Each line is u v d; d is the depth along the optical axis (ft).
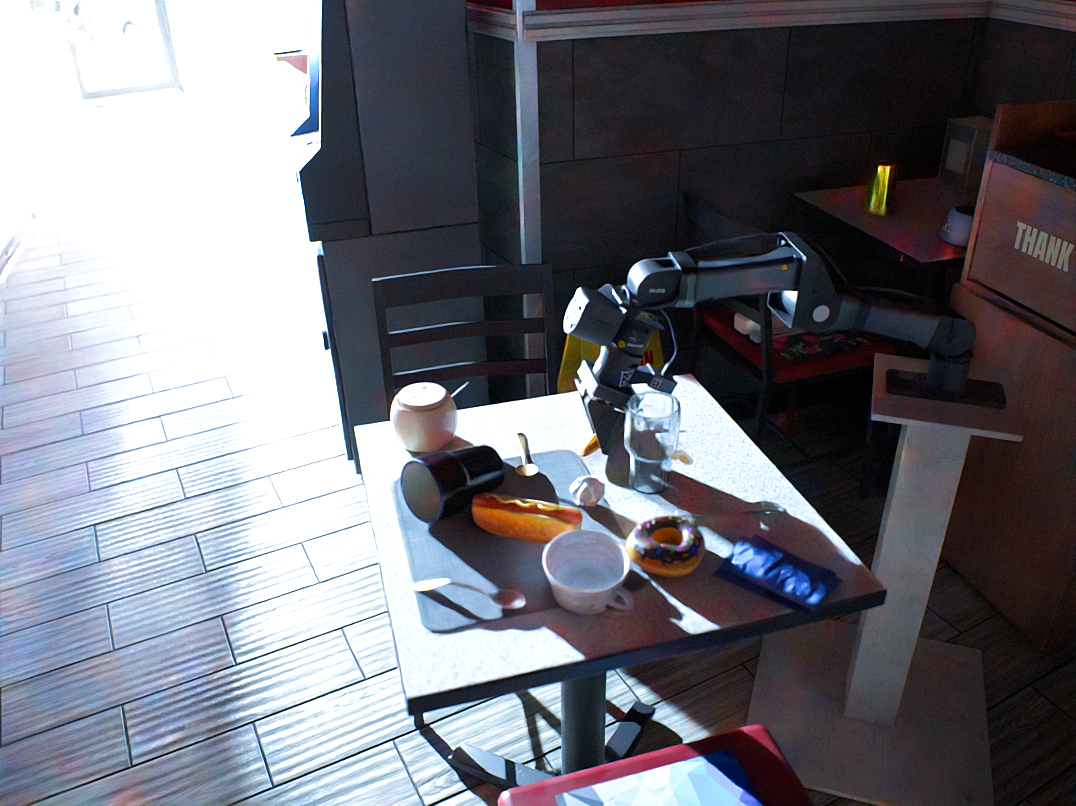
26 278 13.714
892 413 4.614
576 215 7.845
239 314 12.217
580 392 4.320
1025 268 6.074
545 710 6.139
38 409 10.036
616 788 3.798
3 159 14.786
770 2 7.370
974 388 4.755
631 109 7.528
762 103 7.852
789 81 7.826
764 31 7.538
